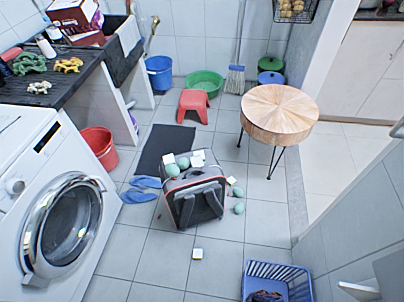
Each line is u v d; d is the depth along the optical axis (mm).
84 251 1052
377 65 1484
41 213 787
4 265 722
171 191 1012
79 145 1006
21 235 756
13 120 806
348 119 1925
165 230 1384
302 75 1423
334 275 769
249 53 2144
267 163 1686
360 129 1885
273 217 1417
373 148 1750
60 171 909
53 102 927
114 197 1369
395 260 436
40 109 843
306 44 1403
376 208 589
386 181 563
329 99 1743
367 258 606
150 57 2233
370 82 1583
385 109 1736
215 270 1233
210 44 2134
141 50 1660
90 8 1285
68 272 1023
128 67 1496
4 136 755
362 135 1841
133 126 1734
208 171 1058
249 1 1804
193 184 1029
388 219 543
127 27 1416
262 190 1542
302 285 1051
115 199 1384
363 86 1615
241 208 1406
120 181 1620
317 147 1772
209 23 1985
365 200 639
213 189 1044
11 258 742
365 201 639
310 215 1418
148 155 1761
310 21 1290
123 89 1968
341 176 1595
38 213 781
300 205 1463
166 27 2071
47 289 911
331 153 1730
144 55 2272
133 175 1651
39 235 783
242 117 1339
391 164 552
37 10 1354
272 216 1421
